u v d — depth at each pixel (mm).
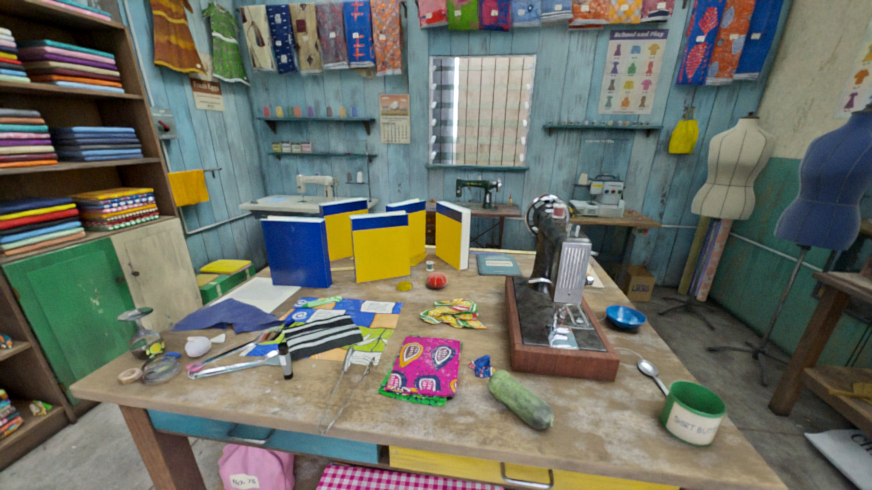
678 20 2404
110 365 739
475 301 1049
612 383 707
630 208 2920
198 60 2438
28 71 1480
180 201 2367
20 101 1558
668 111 2617
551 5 2396
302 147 3110
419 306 1014
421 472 676
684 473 517
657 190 2835
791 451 1494
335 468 1060
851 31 1878
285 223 1049
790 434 1584
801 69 2178
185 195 2396
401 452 656
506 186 3014
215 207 2775
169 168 2325
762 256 2401
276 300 1037
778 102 2342
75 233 1585
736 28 2283
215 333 863
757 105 2514
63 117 1724
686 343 2283
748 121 2125
